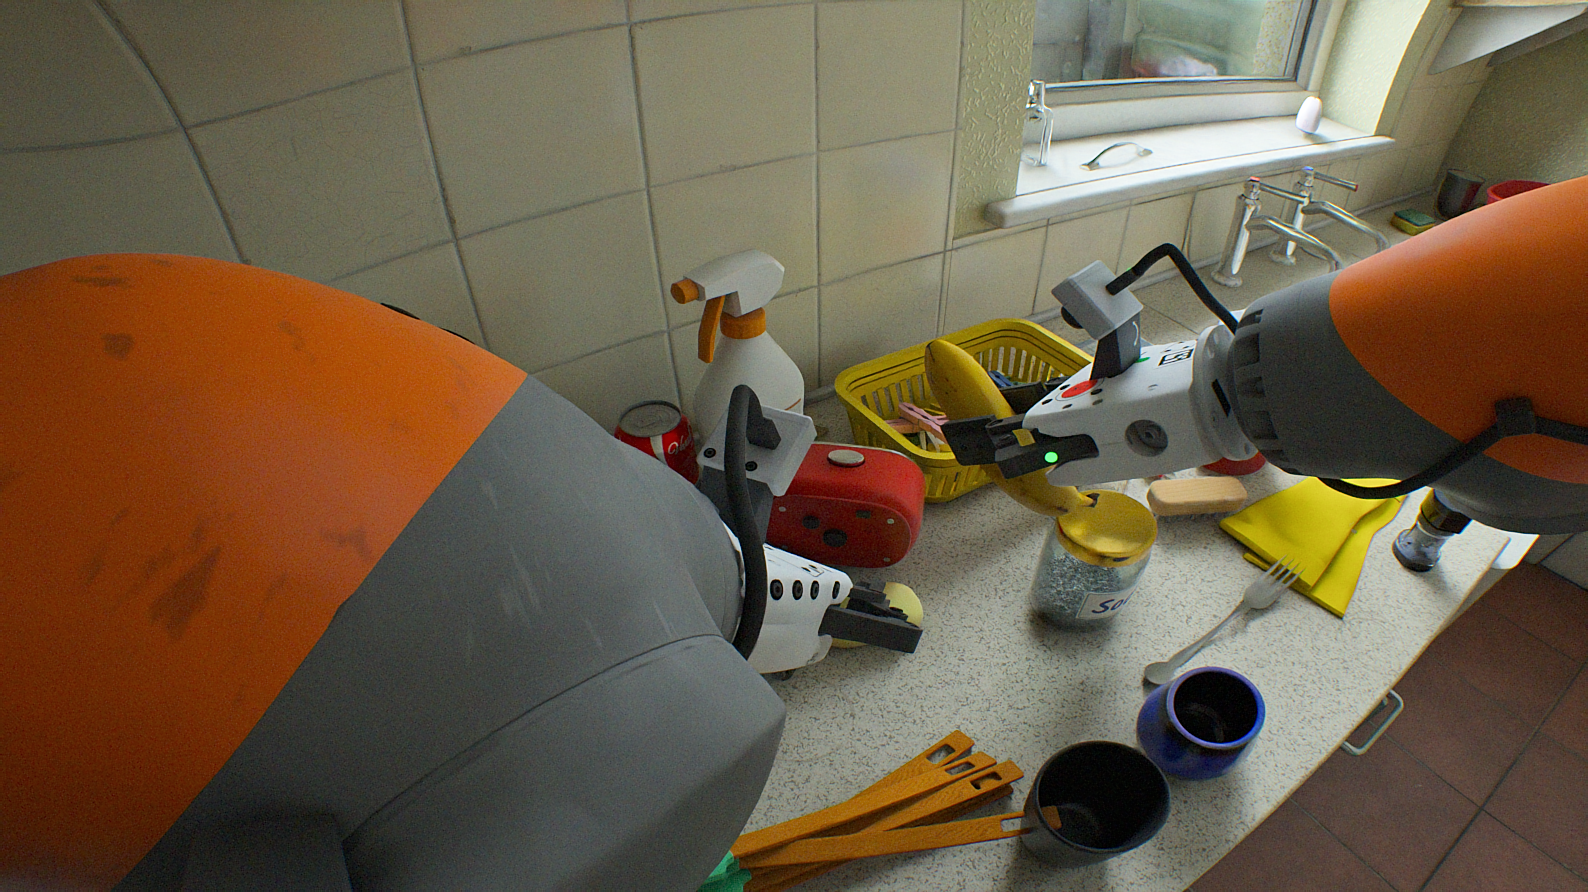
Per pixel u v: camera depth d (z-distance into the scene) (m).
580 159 0.547
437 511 0.101
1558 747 1.291
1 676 0.075
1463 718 1.353
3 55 0.322
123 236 0.388
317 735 0.084
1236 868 1.161
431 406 0.111
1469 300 0.220
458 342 0.134
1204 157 0.977
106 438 0.079
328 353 0.104
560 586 0.110
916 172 0.724
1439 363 0.231
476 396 0.120
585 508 0.123
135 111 0.355
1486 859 1.132
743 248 0.680
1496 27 1.078
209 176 0.398
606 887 0.087
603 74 0.510
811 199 0.683
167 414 0.083
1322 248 0.910
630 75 0.521
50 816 0.080
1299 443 0.300
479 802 0.087
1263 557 0.653
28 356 0.080
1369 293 0.263
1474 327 0.217
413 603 0.094
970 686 0.573
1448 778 1.251
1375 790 1.248
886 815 0.472
